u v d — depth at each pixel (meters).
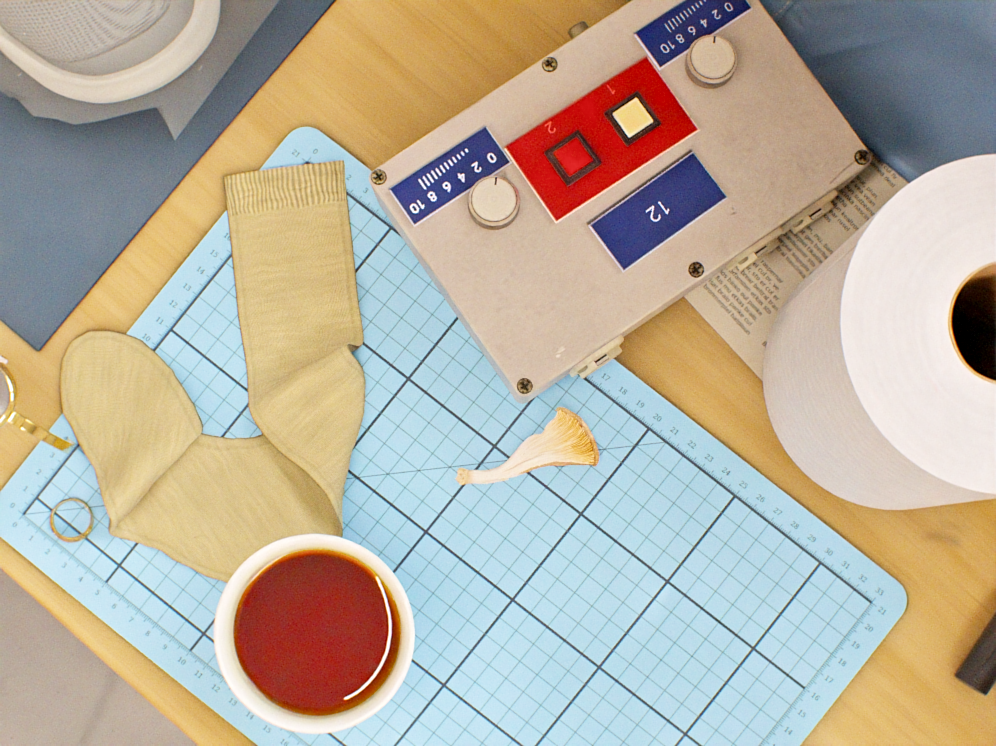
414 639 0.921
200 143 0.998
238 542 0.979
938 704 0.979
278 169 0.994
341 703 0.933
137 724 1.868
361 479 0.984
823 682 0.976
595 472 0.985
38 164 0.997
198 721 0.978
